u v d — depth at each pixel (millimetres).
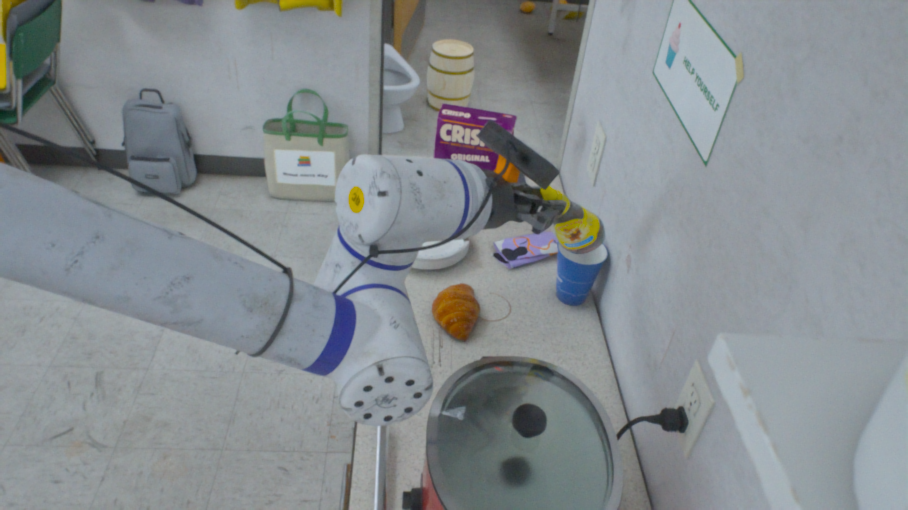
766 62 762
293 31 2796
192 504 1921
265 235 2875
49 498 1897
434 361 1201
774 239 729
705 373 876
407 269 831
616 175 1279
